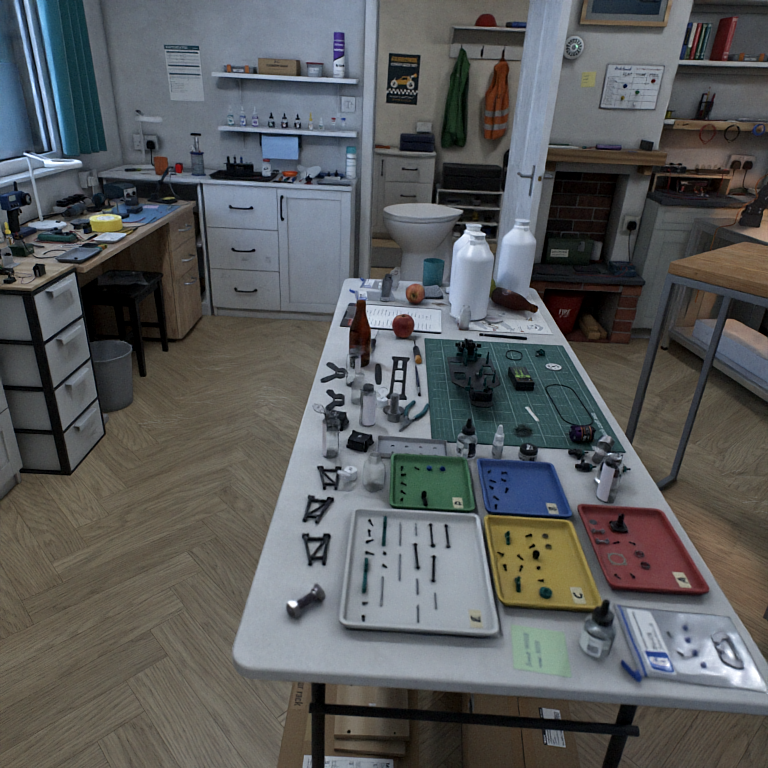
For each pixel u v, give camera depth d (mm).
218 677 1662
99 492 2352
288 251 3855
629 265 3805
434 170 6285
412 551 1035
